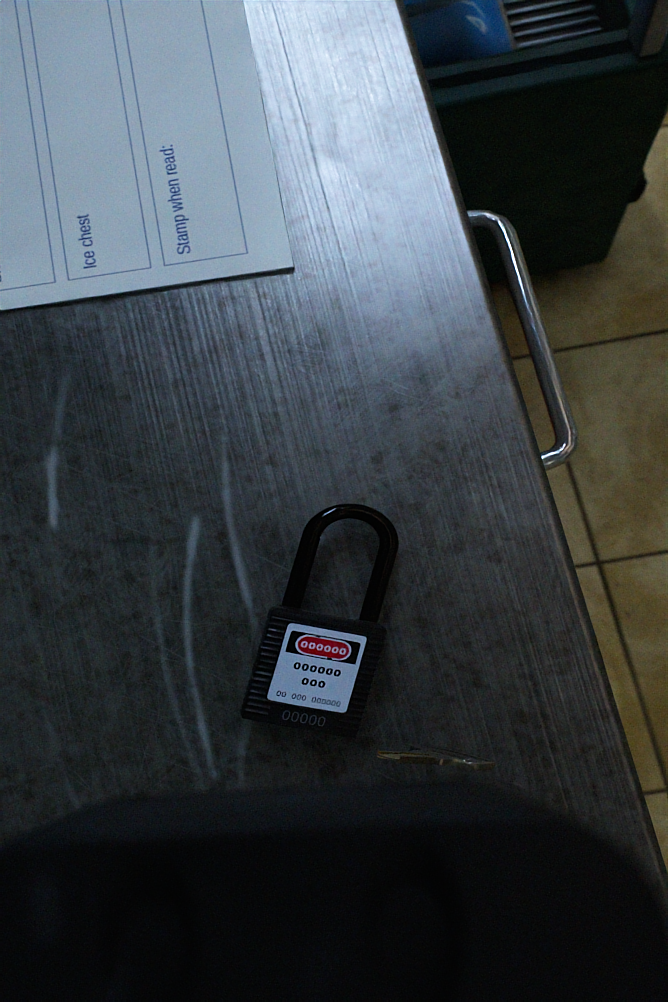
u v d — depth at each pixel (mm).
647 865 349
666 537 1228
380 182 402
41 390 401
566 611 366
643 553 1227
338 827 69
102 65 421
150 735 374
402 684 368
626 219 1302
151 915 70
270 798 86
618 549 1231
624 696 1201
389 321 392
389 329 391
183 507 387
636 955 67
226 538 384
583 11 923
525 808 70
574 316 1286
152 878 70
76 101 419
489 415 382
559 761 358
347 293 396
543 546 371
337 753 366
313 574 378
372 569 376
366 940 67
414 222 398
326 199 403
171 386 396
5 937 68
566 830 69
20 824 373
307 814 71
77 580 387
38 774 375
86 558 388
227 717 372
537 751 359
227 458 389
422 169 401
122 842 69
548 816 69
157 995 68
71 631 383
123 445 394
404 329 391
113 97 418
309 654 351
